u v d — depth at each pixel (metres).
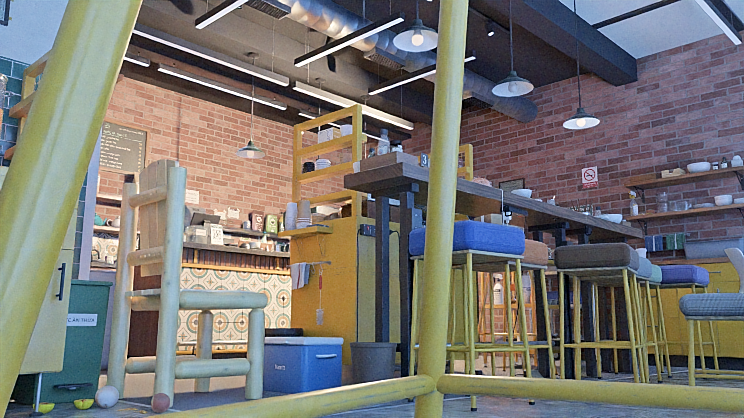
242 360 2.749
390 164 2.902
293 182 3.842
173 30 5.811
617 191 6.333
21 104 2.804
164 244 2.588
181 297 2.588
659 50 6.203
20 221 0.183
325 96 5.380
